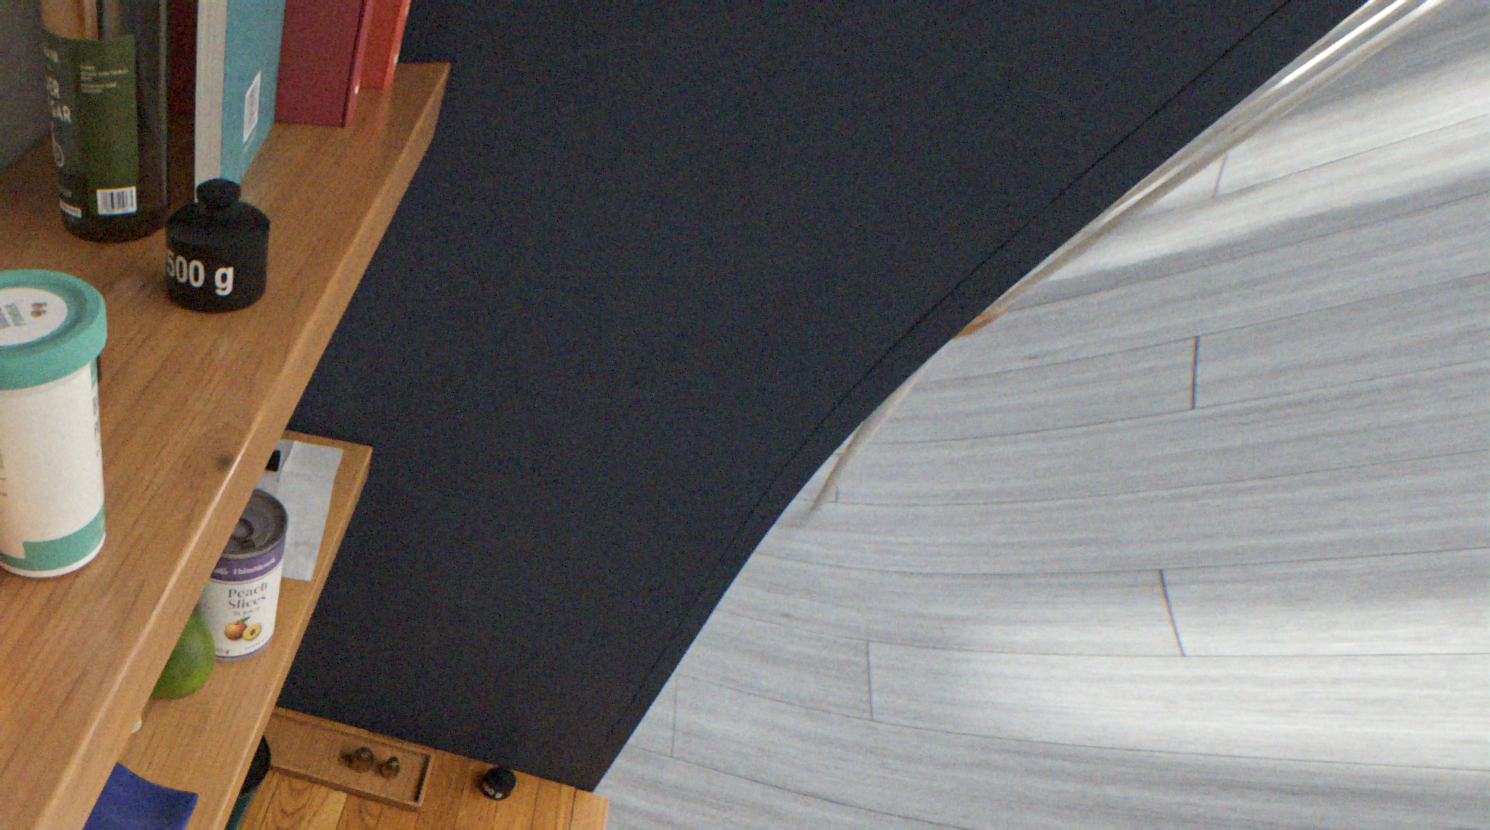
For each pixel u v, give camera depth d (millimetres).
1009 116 568
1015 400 2836
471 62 584
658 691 930
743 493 727
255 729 653
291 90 540
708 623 2437
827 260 607
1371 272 2877
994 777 2109
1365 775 2086
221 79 427
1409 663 2224
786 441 686
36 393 258
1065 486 2615
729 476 721
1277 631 2290
